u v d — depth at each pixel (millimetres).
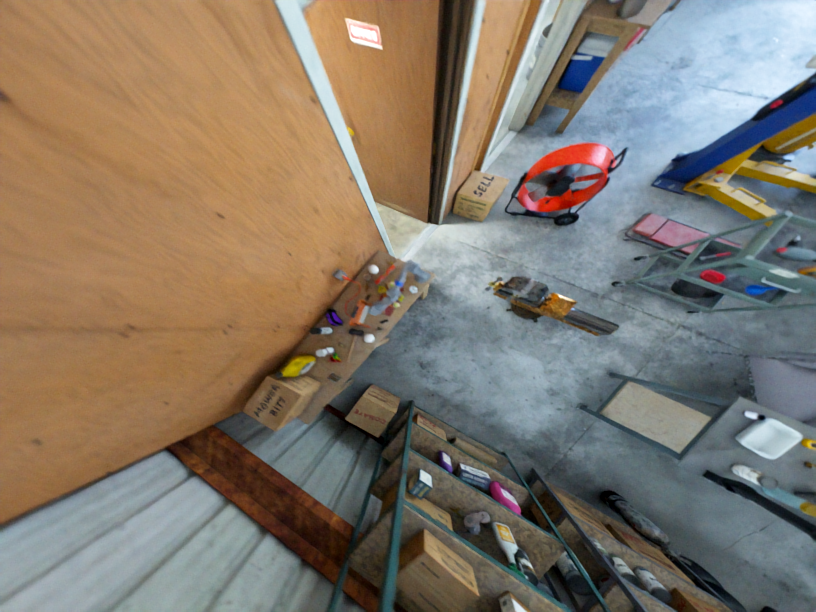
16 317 406
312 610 903
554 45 1660
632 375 1968
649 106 2186
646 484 1868
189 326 722
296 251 884
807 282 1198
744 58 2093
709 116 2089
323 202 819
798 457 1112
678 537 1796
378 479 1384
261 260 773
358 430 2258
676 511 1816
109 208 405
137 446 925
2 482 587
